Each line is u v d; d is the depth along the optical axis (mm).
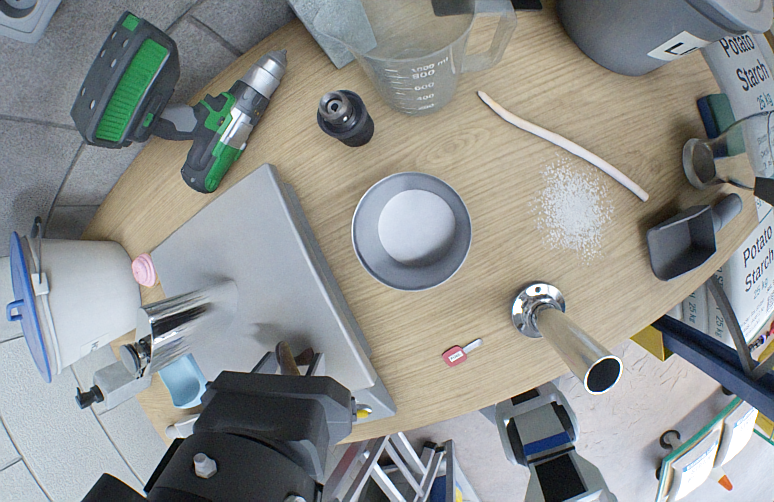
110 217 424
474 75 286
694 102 222
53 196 298
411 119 304
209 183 314
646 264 262
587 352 159
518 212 290
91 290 301
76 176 316
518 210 290
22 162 184
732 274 414
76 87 189
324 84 319
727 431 580
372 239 289
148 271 348
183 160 369
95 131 128
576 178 274
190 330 210
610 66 240
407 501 878
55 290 230
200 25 250
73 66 161
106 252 364
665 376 986
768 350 687
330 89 318
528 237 290
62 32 112
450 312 312
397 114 306
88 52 164
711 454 566
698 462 592
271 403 158
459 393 318
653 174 252
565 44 259
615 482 1055
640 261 264
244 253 272
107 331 332
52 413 246
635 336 846
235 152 322
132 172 399
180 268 293
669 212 250
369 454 802
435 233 307
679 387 960
